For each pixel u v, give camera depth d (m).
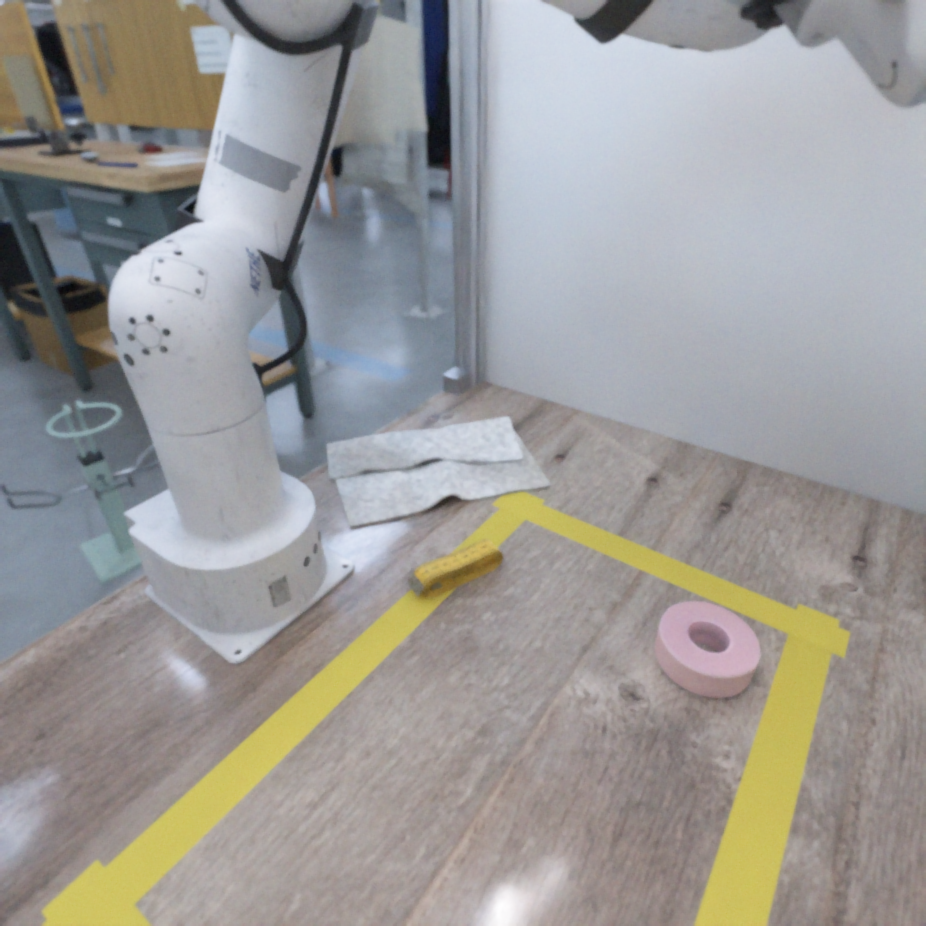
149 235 1.668
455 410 0.771
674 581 0.510
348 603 0.494
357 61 0.391
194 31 1.732
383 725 0.401
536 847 0.337
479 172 0.687
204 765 0.380
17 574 1.579
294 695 0.421
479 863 0.331
